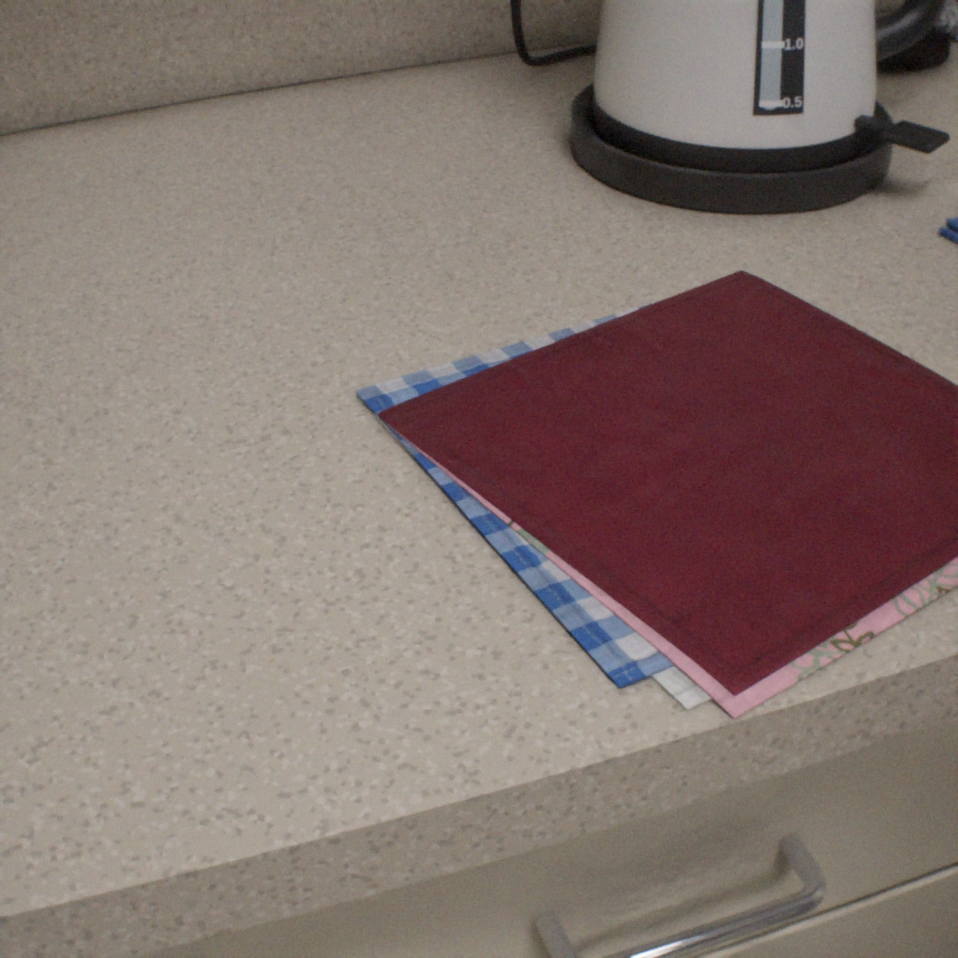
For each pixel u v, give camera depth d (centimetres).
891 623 48.6
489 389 60.6
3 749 44.9
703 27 71.2
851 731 47.8
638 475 55.4
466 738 45.1
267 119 87.2
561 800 44.5
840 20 71.6
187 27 87.4
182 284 69.9
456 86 90.9
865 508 53.4
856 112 75.1
